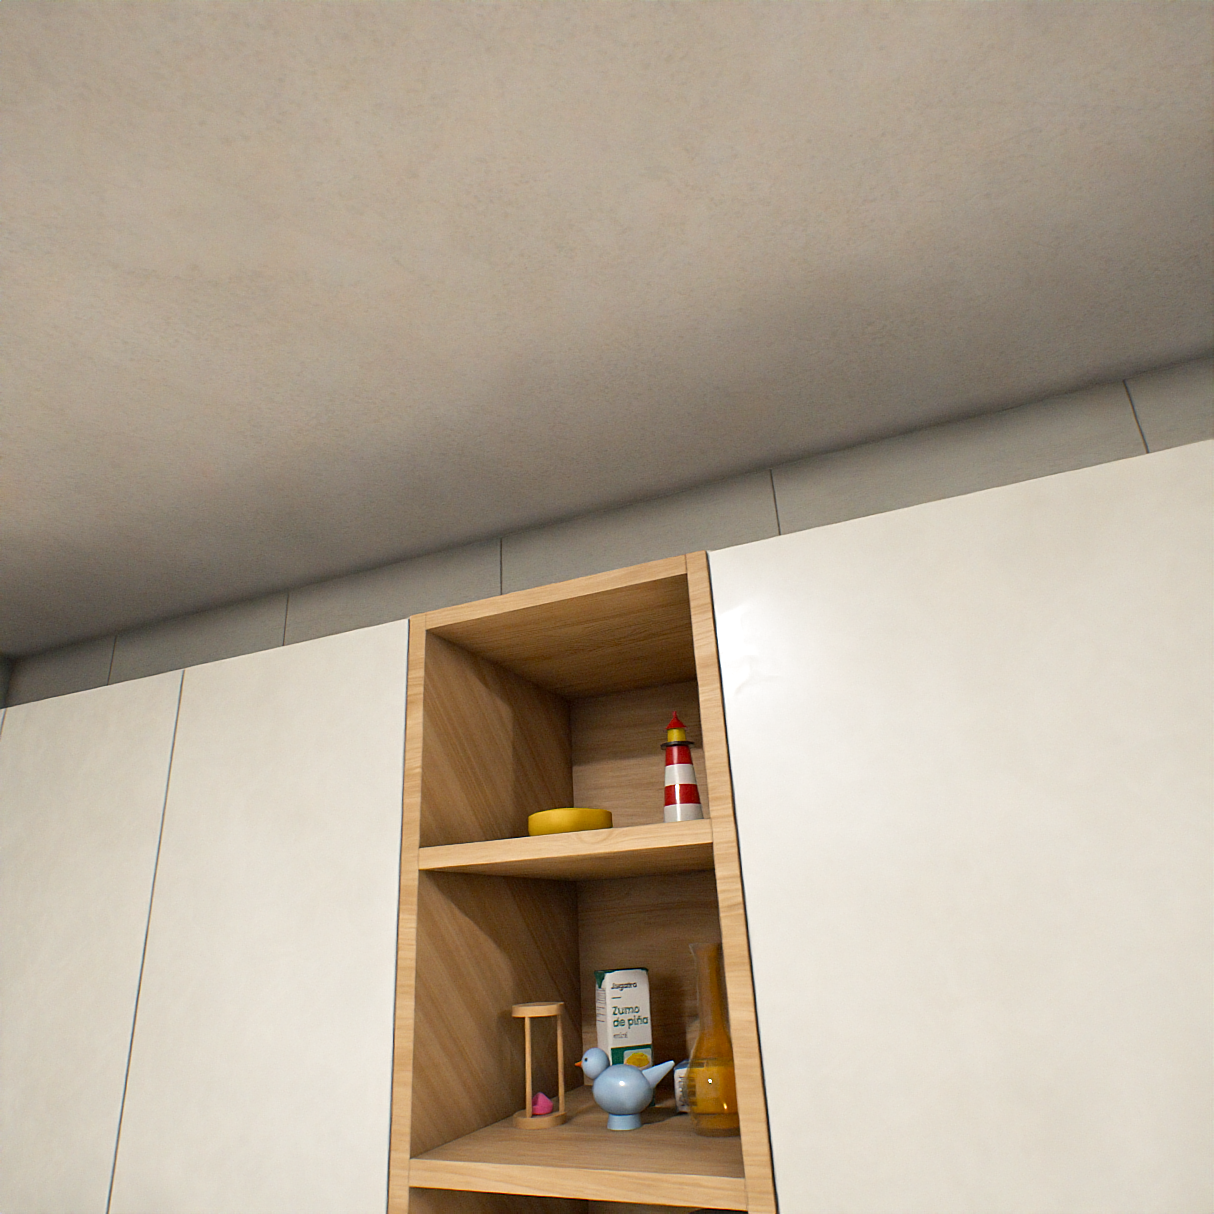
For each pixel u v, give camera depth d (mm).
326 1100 681
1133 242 739
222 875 800
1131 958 498
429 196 656
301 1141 678
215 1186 697
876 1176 514
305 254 704
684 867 858
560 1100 742
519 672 941
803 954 571
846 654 625
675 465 1055
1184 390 900
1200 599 542
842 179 660
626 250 718
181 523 1131
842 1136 528
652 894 947
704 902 920
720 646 668
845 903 571
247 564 1261
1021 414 963
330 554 1244
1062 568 582
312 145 609
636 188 658
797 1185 530
